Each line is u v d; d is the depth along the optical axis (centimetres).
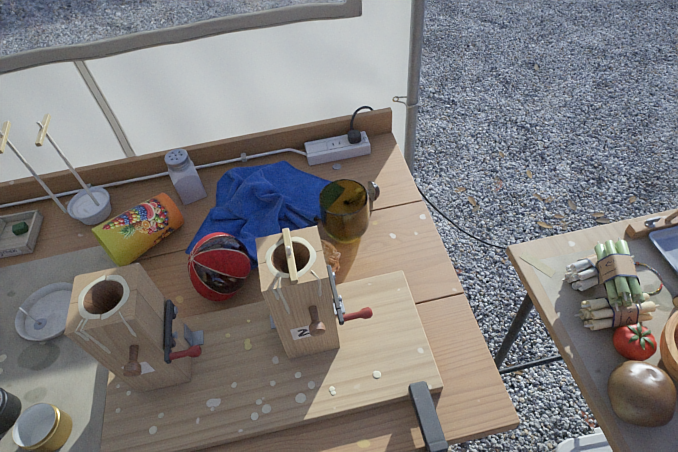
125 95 84.9
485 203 182.7
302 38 83.7
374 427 57.4
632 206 178.8
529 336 146.7
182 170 78.2
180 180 79.1
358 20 82.4
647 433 63.7
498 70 238.6
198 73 85.1
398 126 102.7
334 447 56.3
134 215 73.1
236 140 86.4
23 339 68.6
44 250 79.2
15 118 84.8
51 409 60.3
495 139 206.7
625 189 182.1
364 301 66.7
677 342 69.8
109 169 85.0
